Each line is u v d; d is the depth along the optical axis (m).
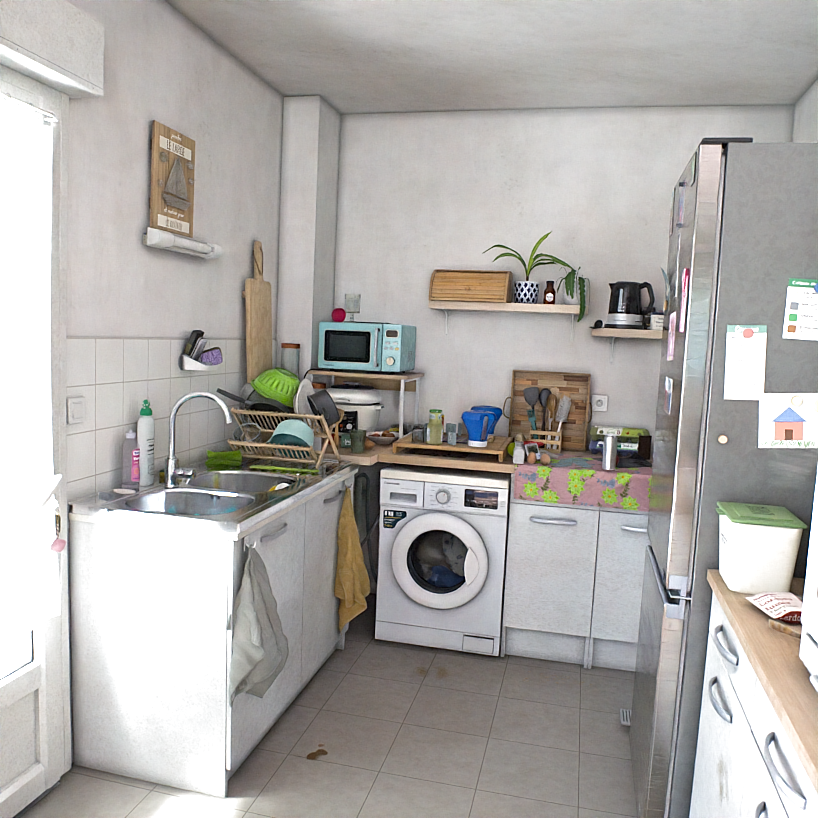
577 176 3.700
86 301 2.333
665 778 1.983
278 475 2.936
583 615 3.261
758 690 1.372
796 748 1.069
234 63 3.168
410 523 3.356
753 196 1.809
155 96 2.616
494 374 3.886
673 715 1.964
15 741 2.122
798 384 1.821
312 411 3.224
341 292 4.049
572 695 3.034
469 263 3.868
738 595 1.686
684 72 3.103
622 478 3.150
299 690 2.954
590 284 3.730
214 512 2.594
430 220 3.897
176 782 2.295
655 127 3.591
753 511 1.738
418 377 3.813
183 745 2.276
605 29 2.717
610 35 2.769
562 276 3.759
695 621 1.929
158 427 2.776
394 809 2.244
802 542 1.849
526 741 2.666
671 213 2.366
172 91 2.720
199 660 2.235
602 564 3.223
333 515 3.074
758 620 1.532
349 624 3.692
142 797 2.238
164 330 2.786
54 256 2.152
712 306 1.865
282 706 2.641
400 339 3.602
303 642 2.815
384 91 3.551
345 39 2.930
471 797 2.320
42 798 2.200
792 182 1.784
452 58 3.086
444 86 3.442
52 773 2.245
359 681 3.084
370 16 2.703
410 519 3.395
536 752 2.596
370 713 2.823
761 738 1.323
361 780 2.387
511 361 3.859
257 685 2.345
